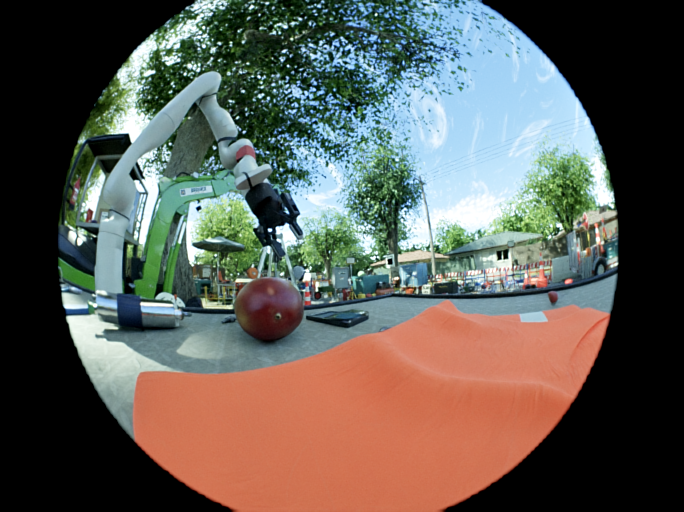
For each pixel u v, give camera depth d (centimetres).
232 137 38.1
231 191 242.8
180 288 330.4
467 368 9.6
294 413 6.6
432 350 14.0
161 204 124.5
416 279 675.0
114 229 14.9
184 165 363.9
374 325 30.7
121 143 44.5
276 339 22.1
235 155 38.8
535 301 18.3
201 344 17.0
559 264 225.0
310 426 6.0
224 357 15.2
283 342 22.9
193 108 364.7
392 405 7.4
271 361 16.5
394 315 36.7
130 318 10.7
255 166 39.0
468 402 5.2
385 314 38.6
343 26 169.3
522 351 7.5
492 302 29.4
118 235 16.4
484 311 25.3
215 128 34.4
